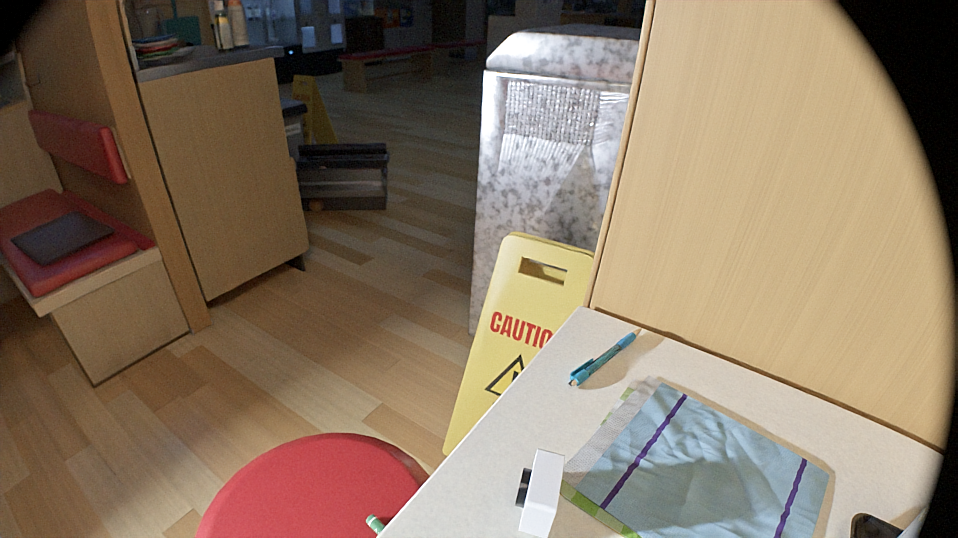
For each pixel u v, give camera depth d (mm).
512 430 398
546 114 1073
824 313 400
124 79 1137
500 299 1005
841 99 310
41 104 1585
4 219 1557
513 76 1055
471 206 2603
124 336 1451
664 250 473
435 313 1767
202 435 1284
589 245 1215
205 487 1148
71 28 1086
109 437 1265
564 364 467
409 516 333
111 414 1337
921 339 348
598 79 995
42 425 1288
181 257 1500
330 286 1919
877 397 399
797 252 392
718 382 445
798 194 368
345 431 1304
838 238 363
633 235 485
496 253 1359
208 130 1422
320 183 2272
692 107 388
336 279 1964
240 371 1500
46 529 1018
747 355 471
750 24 325
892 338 367
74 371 1487
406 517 333
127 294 1409
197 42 2430
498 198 1256
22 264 1257
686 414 406
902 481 338
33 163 1737
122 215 1522
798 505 327
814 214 367
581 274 894
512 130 1132
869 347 386
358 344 1615
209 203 1529
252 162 1602
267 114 1573
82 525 1038
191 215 1491
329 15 6337
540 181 1176
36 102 1624
